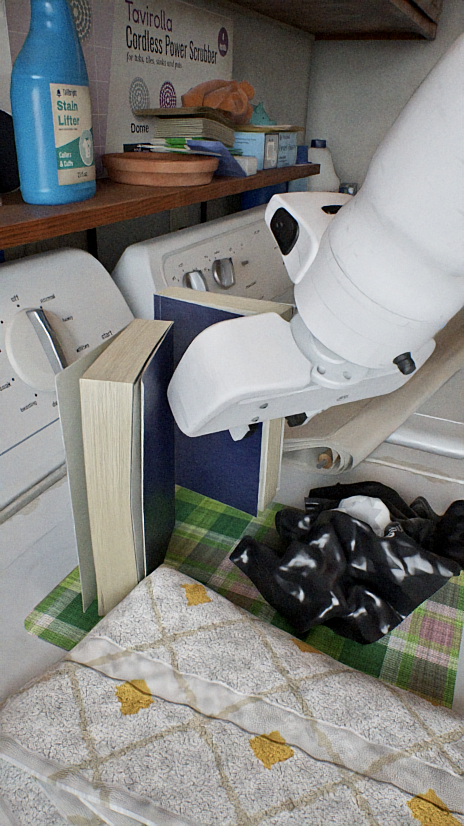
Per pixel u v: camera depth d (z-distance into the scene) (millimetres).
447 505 549
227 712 314
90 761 289
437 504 550
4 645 389
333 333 339
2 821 279
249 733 304
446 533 494
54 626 402
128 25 831
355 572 425
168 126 908
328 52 1713
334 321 334
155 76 916
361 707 319
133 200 664
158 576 383
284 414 433
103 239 1022
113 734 301
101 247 1022
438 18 1492
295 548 407
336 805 274
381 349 337
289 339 381
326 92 1756
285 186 1427
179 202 755
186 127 899
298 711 316
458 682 375
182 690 325
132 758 291
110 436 345
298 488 563
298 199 375
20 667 374
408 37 1613
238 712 314
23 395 562
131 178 779
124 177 783
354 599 402
